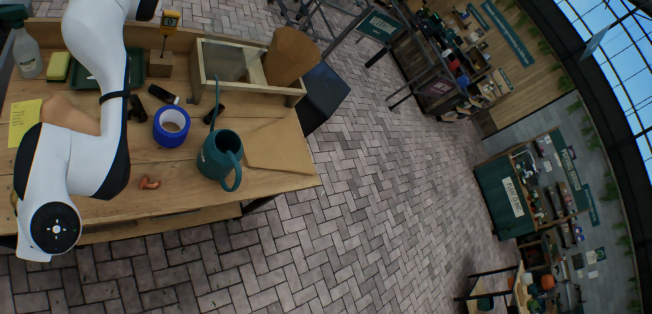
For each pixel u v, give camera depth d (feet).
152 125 2.227
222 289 4.353
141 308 3.287
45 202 0.608
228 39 2.874
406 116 12.869
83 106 1.807
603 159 13.660
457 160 15.354
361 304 6.126
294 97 3.433
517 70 19.368
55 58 1.613
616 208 12.535
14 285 1.953
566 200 16.125
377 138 10.078
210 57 3.044
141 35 2.239
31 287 2.158
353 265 6.575
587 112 14.633
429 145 13.221
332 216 6.905
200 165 2.306
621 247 11.754
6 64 1.473
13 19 0.984
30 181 0.614
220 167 2.194
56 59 1.619
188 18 6.691
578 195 11.367
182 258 4.167
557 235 16.892
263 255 5.217
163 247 4.034
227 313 4.176
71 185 0.805
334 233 6.683
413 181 10.460
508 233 14.523
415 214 9.527
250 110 3.097
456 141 16.894
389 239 7.944
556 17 15.659
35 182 0.616
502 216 14.910
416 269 8.133
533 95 18.477
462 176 14.794
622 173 12.353
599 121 13.966
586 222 14.756
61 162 0.734
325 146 7.965
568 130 16.173
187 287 3.974
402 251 8.079
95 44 0.901
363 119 10.040
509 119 20.515
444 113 16.186
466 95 13.291
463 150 17.185
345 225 7.048
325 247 6.306
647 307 8.698
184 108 2.533
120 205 1.756
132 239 3.729
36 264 2.378
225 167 2.209
